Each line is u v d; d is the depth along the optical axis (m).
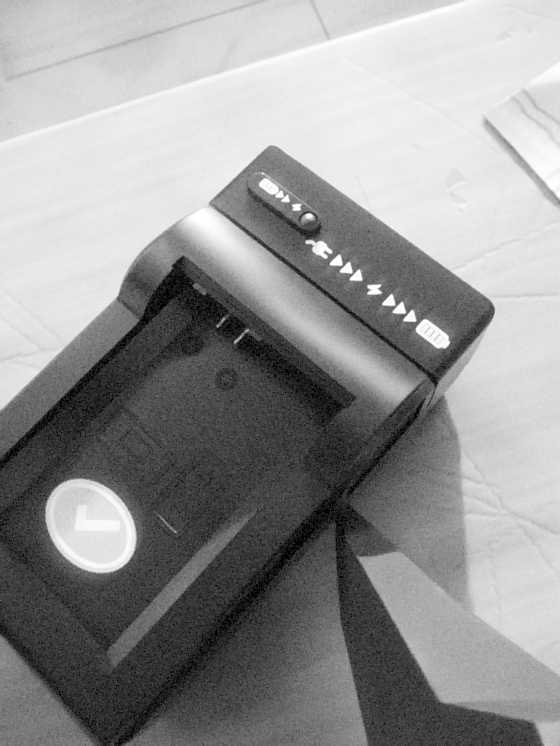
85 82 1.329
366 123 0.169
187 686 0.118
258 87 0.175
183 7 1.375
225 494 0.111
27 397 0.112
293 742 0.125
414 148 0.165
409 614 0.084
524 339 0.147
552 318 0.148
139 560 0.109
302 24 1.336
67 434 0.116
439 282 0.113
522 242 0.155
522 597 0.130
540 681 0.070
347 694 0.127
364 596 0.096
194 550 0.109
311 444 0.110
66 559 0.110
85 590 0.108
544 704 0.063
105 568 0.109
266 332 0.108
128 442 0.116
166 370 0.119
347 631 0.109
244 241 0.116
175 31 1.355
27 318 0.158
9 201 0.169
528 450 0.139
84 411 0.116
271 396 0.116
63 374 0.113
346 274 0.114
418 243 0.157
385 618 0.086
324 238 0.117
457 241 0.156
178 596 0.103
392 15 1.327
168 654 0.097
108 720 0.095
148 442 0.115
